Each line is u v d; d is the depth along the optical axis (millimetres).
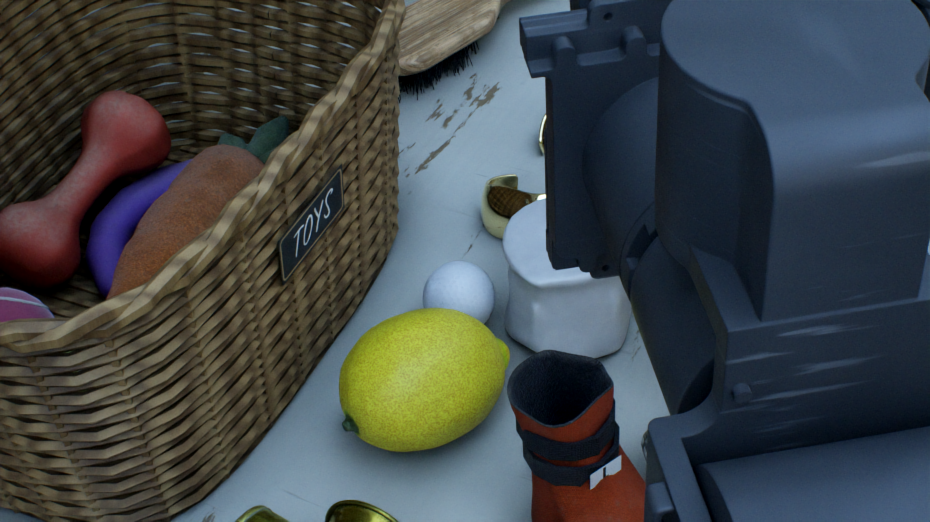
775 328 320
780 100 304
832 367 331
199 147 1038
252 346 790
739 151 314
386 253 941
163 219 844
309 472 821
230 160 884
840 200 301
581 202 450
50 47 939
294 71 972
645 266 389
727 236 330
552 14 423
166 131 955
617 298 847
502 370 816
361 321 909
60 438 729
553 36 417
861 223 306
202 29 984
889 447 322
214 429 786
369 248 908
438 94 1082
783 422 341
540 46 418
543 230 847
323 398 862
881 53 315
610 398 728
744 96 306
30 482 767
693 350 360
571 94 424
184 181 873
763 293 315
